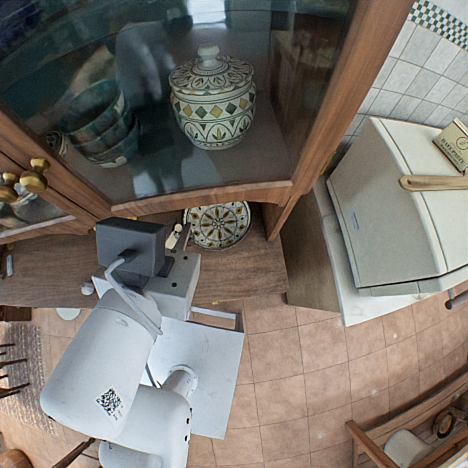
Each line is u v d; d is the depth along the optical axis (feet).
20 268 2.222
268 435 3.604
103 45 0.757
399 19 0.206
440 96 1.140
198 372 2.046
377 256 1.559
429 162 1.162
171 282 0.722
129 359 0.435
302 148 0.724
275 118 1.192
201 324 2.270
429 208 1.031
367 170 1.533
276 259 2.181
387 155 1.240
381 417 3.458
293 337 4.439
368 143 1.429
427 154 1.190
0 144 0.355
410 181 1.067
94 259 2.242
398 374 3.838
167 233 1.122
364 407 3.642
